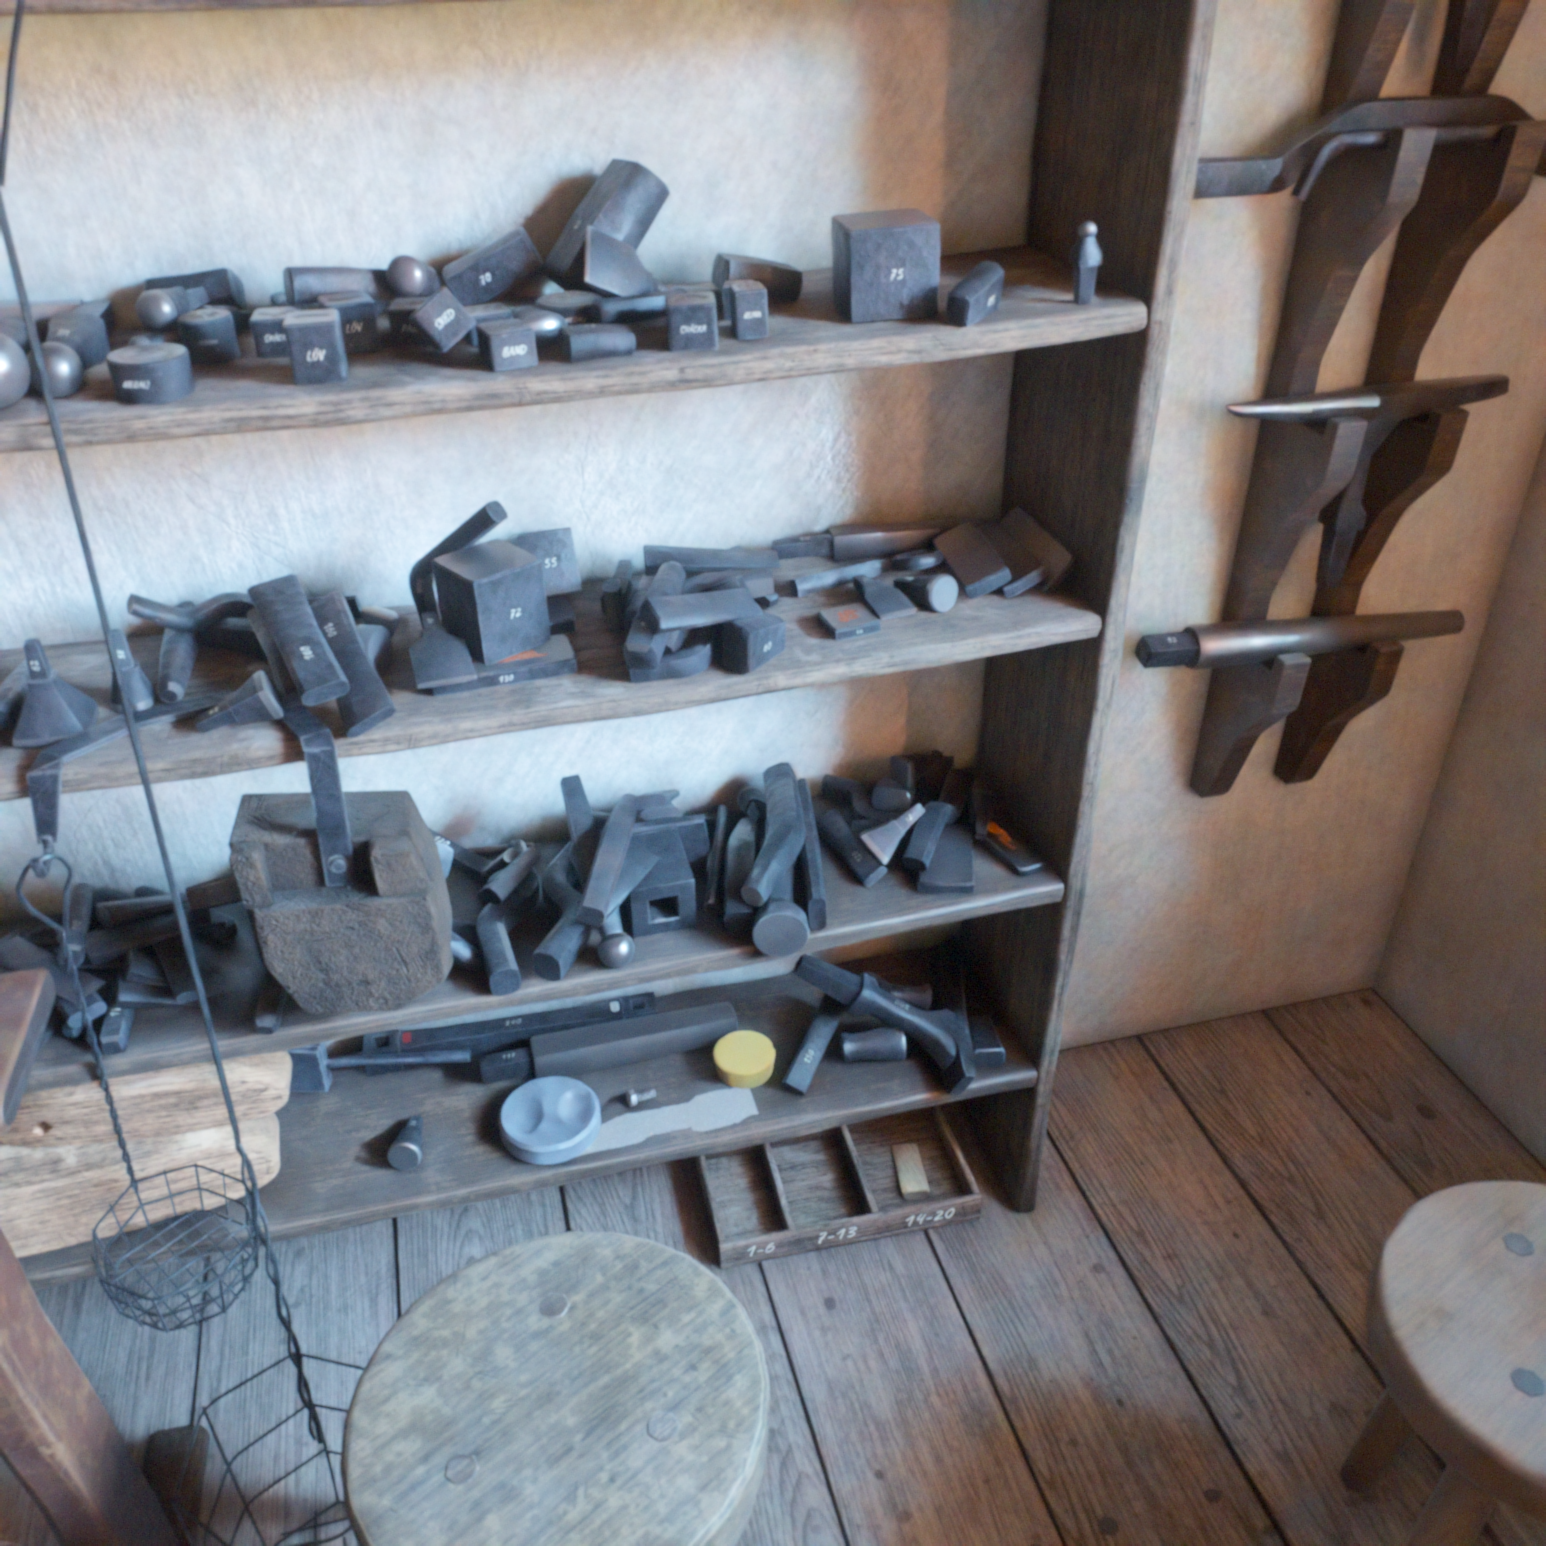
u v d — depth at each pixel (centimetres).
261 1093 136.7
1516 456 159.6
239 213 112.1
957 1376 150.4
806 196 123.2
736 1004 166.2
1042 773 143.3
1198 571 156.3
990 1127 174.3
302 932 115.0
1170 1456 142.5
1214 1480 140.2
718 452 133.8
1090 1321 156.3
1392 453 145.8
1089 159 115.9
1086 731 131.9
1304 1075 189.4
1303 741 168.5
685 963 133.9
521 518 132.1
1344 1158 176.7
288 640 114.5
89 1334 154.9
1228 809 177.5
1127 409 115.7
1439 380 142.9
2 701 110.4
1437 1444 100.5
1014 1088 156.4
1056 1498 138.7
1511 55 133.5
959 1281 161.0
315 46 107.4
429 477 127.7
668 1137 148.2
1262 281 139.3
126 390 94.9
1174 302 110.1
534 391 100.7
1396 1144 178.6
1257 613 156.6
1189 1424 145.5
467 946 131.8
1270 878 186.5
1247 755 164.7
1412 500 147.5
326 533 127.9
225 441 121.2
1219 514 153.0
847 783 153.9
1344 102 127.7
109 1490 116.5
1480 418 155.4
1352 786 181.3
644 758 150.1
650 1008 160.7
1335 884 190.7
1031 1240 166.0
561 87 113.4
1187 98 101.8
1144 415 114.9
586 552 135.7
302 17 106.1
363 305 104.6
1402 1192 171.9
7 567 122.0
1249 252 137.3
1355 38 125.1
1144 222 108.9
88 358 100.1
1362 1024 198.1
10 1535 135.4
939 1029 154.8
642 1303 110.2
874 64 118.8
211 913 136.9
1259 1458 142.2
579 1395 103.4
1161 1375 150.5
